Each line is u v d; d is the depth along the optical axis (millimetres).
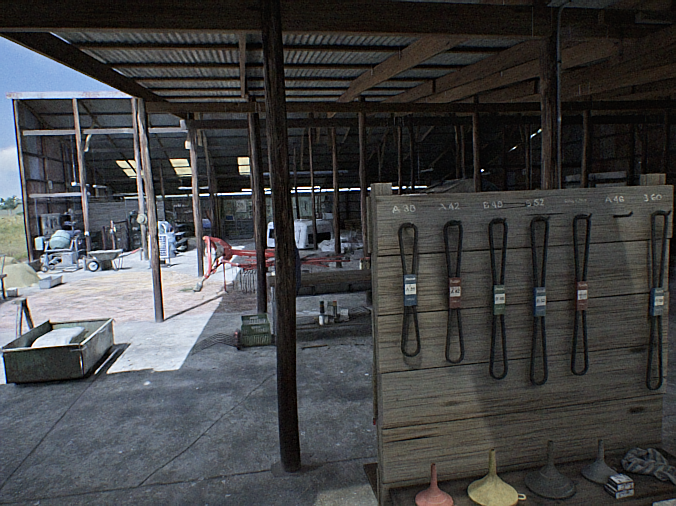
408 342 1644
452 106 8007
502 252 1634
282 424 3223
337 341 6233
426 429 1688
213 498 3001
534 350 1692
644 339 1808
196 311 8298
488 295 1680
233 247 20069
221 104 7372
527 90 8351
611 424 1820
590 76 6873
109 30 2855
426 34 3167
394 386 1652
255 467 3338
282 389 3196
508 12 3234
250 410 4262
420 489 1668
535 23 3275
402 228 1559
